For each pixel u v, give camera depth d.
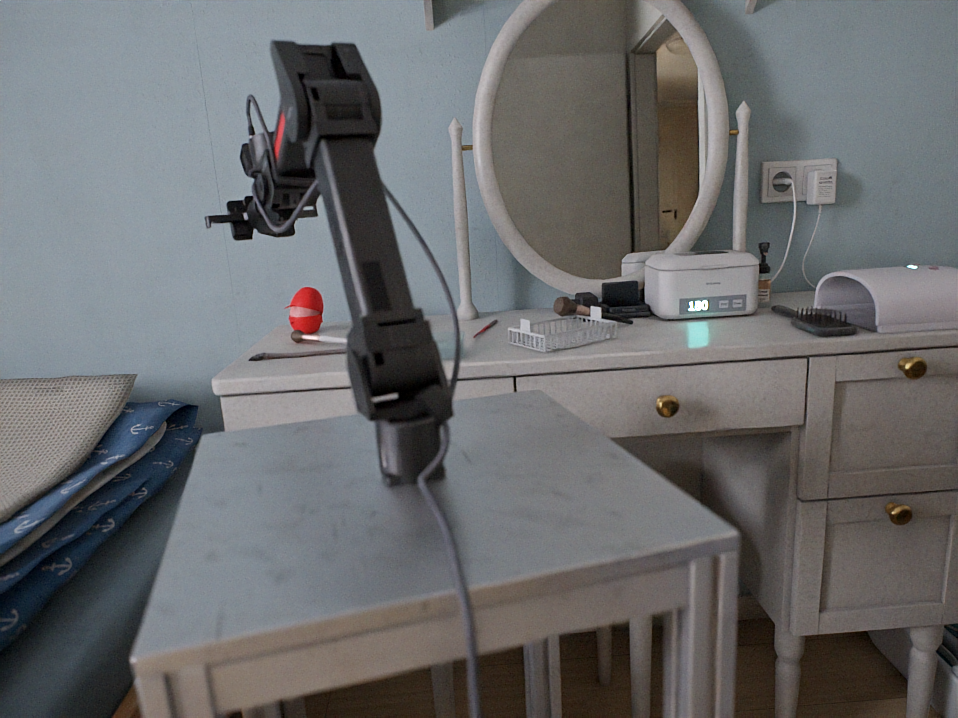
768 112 1.361
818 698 1.365
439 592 0.458
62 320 1.394
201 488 0.650
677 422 1.042
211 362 1.428
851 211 1.414
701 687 0.536
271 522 0.573
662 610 0.512
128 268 1.375
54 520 0.922
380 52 1.302
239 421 1.010
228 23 1.279
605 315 1.167
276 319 1.413
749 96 1.352
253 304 1.404
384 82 1.315
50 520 0.920
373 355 0.643
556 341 1.036
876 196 1.409
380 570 0.490
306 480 0.654
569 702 1.393
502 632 0.479
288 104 0.683
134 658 0.411
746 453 1.252
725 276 1.186
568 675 1.470
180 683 0.429
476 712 0.450
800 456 1.078
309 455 0.717
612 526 0.532
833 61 1.343
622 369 1.023
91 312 1.392
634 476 0.620
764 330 1.097
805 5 1.317
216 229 1.365
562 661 1.514
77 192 1.337
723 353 1.014
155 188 1.342
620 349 1.029
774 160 1.383
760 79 1.345
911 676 1.225
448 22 1.296
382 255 0.649
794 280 1.443
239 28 1.282
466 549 0.511
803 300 1.330
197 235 1.366
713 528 0.520
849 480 1.078
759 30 1.324
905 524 1.109
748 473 1.249
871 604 1.142
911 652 1.220
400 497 0.605
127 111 1.307
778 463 1.128
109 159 1.325
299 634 0.436
